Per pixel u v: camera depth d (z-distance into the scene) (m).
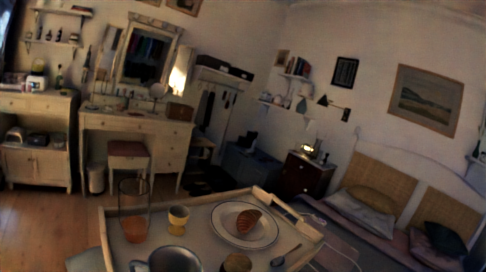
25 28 0.651
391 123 1.387
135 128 1.302
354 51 1.673
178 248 0.249
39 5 0.618
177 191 1.769
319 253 0.667
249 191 0.638
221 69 1.848
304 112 1.959
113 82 1.362
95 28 1.129
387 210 1.014
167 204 0.434
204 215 0.469
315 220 0.940
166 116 1.557
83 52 1.142
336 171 1.788
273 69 2.555
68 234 0.776
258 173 1.995
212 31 1.845
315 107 2.036
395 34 1.301
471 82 0.726
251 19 2.072
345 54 1.756
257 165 2.016
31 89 0.712
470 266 0.461
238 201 0.552
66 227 0.813
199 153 2.265
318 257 0.641
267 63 2.494
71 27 0.976
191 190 1.920
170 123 1.460
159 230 0.366
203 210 0.488
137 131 1.323
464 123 0.814
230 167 2.366
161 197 1.629
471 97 0.742
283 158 2.328
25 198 0.740
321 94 1.983
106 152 1.580
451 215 0.790
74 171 1.238
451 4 0.659
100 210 0.303
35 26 0.722
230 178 2.325
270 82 2.584
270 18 2.235
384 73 1.435
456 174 0.819
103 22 1.153
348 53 1.728
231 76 1.929
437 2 0.790
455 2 0.596
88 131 1.401
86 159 1.410
